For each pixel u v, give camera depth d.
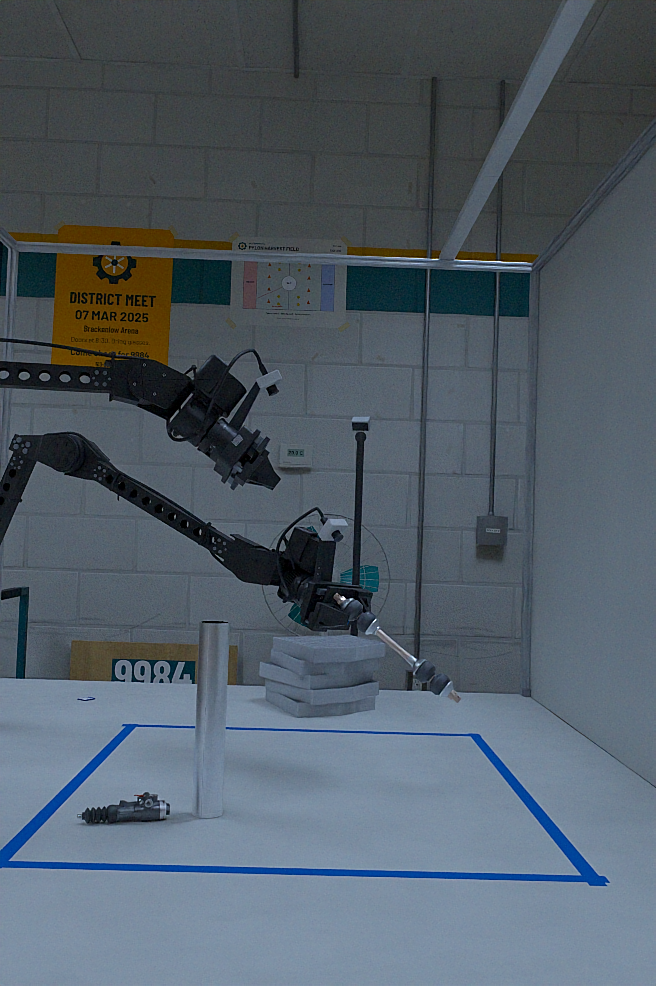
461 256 3.481
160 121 3.476
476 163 3.499
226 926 0.871
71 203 3.453
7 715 1.791
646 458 1.517
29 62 3.474
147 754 1.522
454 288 3.475
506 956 0.829
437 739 1.712
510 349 3.469
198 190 3.468
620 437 1.647
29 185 3.453
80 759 1.474
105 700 1.981
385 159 3.490
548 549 2.105
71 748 1.545
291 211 3.472
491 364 3.465
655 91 3.529
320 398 3.443
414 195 3.487
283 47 3.325
